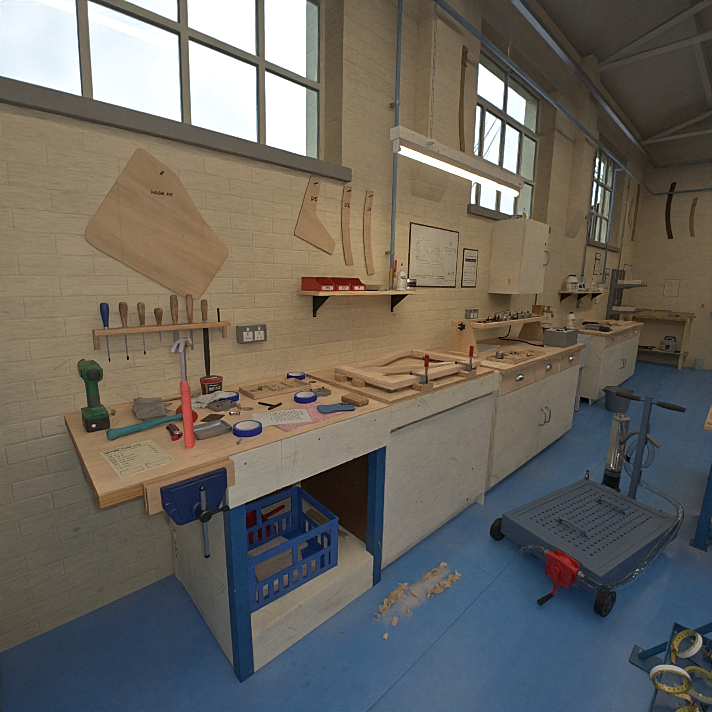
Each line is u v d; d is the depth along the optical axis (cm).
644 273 711.2
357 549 178.4
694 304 661.9
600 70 421.5
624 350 509.8
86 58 142.7
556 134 401.8
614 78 483.7
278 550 145.4
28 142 124.0
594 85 404.5
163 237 156.8
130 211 147.2
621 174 607.0
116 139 141.0
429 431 189.7
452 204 291.8
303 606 147.8
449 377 203.4
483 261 335.5
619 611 163.7
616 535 188.3
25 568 140.7
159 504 96.5
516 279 328.4
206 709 123.1
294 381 194.6
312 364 221.9
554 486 268.5
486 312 352.5
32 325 132.4
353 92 212.5
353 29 205.9
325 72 215.7
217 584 137.5
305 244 206.2
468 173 203.9
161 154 152.2
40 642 143.4
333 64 210.2
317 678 134.6
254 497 121.8
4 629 138.3
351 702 126.7
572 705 125.6
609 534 189.1
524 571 187.9
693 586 177.0
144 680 131.5
